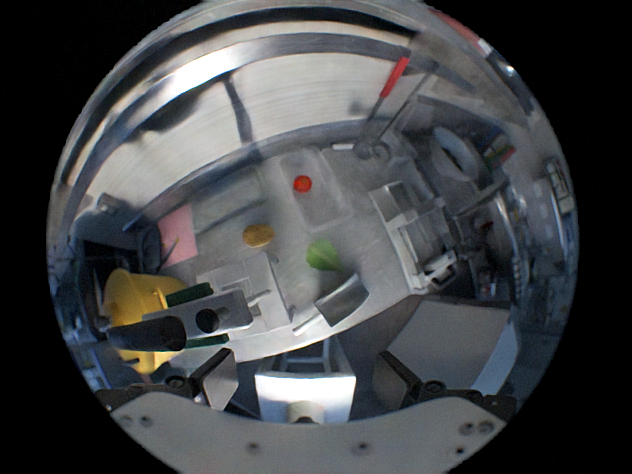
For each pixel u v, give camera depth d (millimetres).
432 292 1402
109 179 212
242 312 155
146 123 190
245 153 516
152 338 64
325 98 412
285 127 499
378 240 558
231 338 331
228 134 419
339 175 599
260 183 582
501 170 764
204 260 521
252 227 482
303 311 506
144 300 243
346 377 468
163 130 254
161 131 251
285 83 313
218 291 354
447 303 1029
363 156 433
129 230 459
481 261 1114
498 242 1174
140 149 243
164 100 88
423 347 909
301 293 517
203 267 517
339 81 346
